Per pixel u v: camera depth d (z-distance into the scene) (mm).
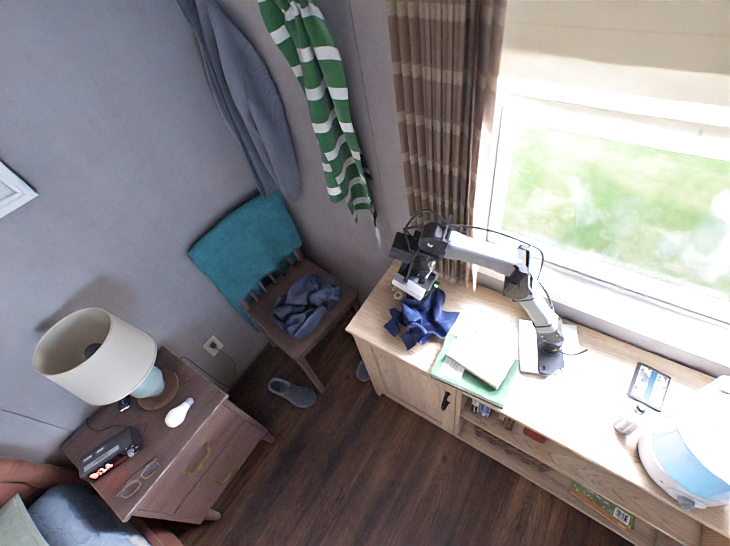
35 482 1254
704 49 635
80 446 1329
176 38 1218
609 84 742
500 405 1120
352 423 1847
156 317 1506
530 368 1177
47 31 964
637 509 1189
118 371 1123
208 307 1722
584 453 1028
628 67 706
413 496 1621
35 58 962
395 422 1823
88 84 1066
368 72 1009
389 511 1598
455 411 1422
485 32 690
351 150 1139
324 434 1831
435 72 800
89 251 1214
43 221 1086
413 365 1253
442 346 1280
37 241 1090
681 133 732
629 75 714
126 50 1114
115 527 1301
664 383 1104
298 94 1222
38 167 1036
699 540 1131
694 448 796
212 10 1033
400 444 1758
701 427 815
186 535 1644
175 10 1188
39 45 961
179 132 1330
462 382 1160
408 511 1589
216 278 1579
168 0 1163
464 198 1009
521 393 1148
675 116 722
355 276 1998
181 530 1658
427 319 1338
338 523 1595
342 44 990
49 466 1291
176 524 1675
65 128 1056
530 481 1599
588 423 1072
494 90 753
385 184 1312
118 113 1151
